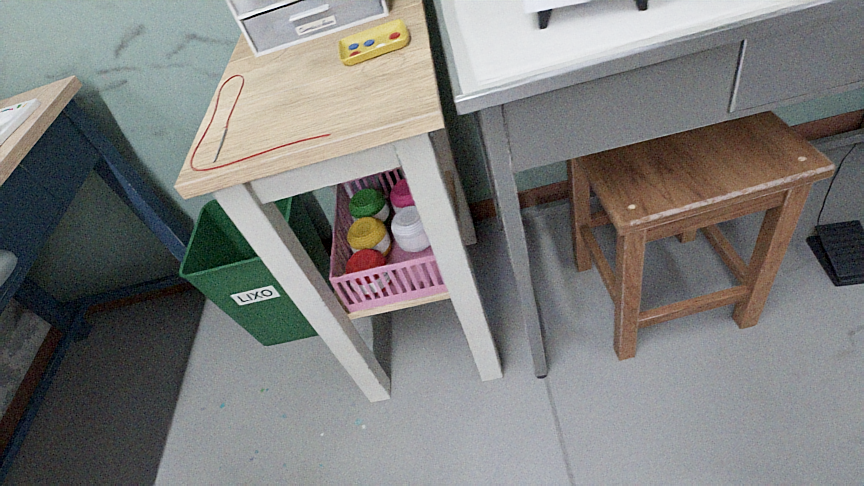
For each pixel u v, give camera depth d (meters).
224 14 1.026
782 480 0.872
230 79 0.852
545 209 1.247
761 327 1.058
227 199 0.718
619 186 0.818
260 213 0.741
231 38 1.063
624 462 0.961
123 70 1.098
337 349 1.018
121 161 1.176
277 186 0.725
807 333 1.024
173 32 1.045
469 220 1.370
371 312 1.019
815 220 1.190
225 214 1.336
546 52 0.589
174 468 1.220
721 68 0.595
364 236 1.035
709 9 0.558
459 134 1.278
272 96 0.762
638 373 1.066
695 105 0.631
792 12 0.521
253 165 0.648
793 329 1.037
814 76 0.608
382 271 0.935
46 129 0.955
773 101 0.631
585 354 1.128
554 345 1.163
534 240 1.386
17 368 1.471
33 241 0.904
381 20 0.842
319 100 0.711
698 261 1.204
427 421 1.125
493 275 1.345
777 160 0.765
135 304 1.674
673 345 1.085
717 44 0.542
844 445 0.881
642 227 0.771
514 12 0.680
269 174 0.660
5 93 1.118
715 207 0.759
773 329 1.048
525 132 0.647
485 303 1.293
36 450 1.375
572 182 1.060
